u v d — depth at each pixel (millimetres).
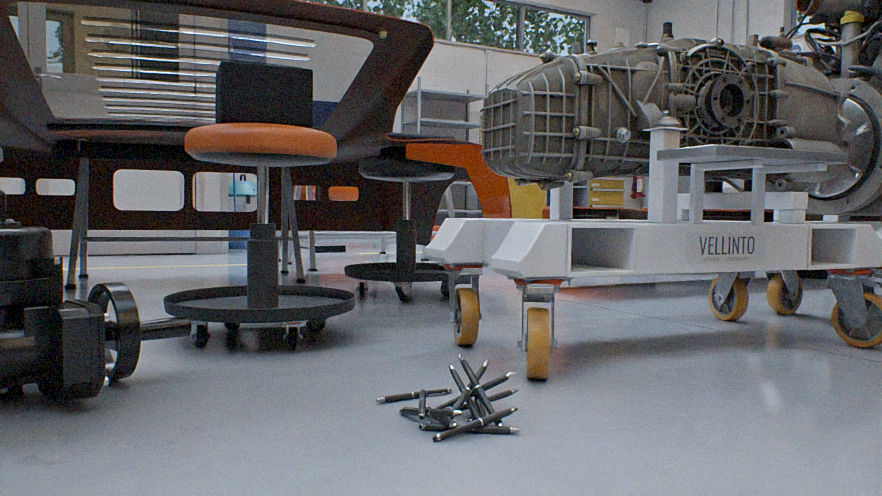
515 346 1569
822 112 1585
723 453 892
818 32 2064
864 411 1092
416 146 2125
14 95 1953
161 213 3011
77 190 2614
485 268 3610
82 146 2653
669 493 763
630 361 1430
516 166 1401
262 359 1398
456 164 2177
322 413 1039
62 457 844
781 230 1476
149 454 859
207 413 1031
